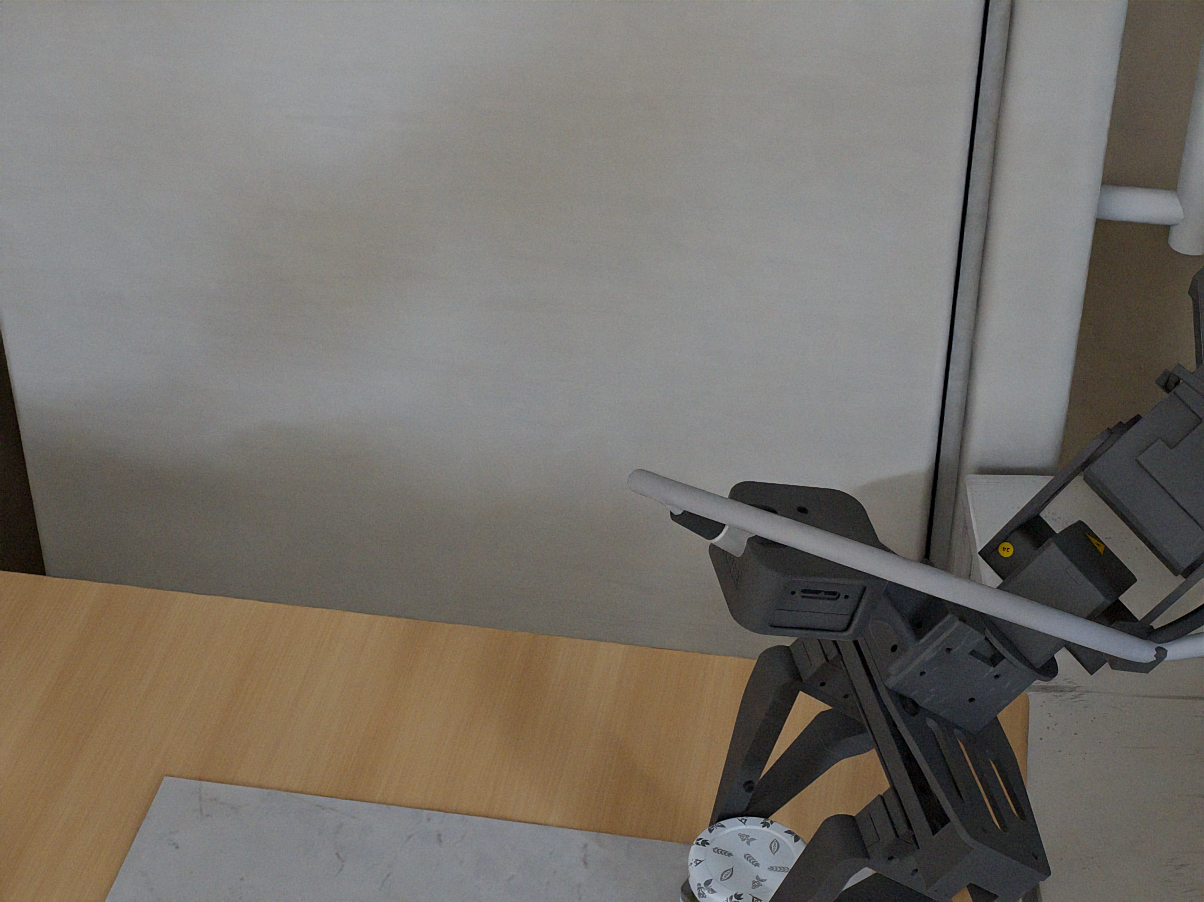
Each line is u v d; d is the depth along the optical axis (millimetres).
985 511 1143
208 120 1145
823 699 808
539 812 899
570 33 1081
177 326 1224
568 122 1109
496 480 1247
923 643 734
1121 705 1026
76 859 879
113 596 1008
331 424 1245
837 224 1116
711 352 1173
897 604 736
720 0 1058
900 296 1133
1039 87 1054
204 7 1108
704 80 1083
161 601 1005
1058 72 1048
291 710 948
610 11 1071
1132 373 1887
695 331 1167
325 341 1213
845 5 1048
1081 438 1933
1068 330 1129
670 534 1247
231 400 1247
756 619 701
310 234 1174
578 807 902
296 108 1132
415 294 1185
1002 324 1132
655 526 1246
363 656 975
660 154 1110
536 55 1091
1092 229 1102
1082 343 1879
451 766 921
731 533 697
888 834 736
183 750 928
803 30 1059
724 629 1280
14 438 1425
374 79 1115
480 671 968
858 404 1175
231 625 992
